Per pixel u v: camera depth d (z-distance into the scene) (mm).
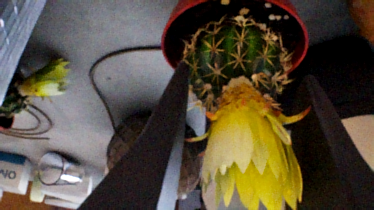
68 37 184
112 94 249
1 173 425
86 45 191
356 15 125
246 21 99
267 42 88
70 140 361
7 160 437
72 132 336
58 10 162
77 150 395
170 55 118
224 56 89
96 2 156
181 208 3526
